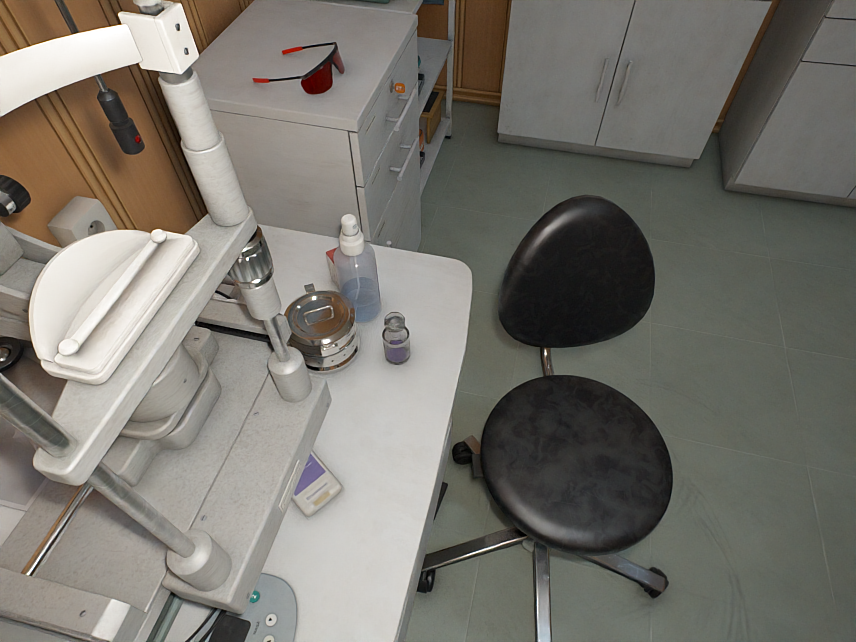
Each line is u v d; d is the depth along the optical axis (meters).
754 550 1.358
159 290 0.408
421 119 2.338
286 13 1.334
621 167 2.291
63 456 0.338
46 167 0.929
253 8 1.350
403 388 0.899
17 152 0.875
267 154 1.176
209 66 1.180
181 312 0.409
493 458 0.939
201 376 0.647
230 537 0.588
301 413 0.678
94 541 0.591
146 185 1.164
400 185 1.484
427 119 2.146
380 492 0.792
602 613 1.273
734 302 1.841
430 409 0.875
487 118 2.518
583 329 0.962
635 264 0.864
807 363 1.692
